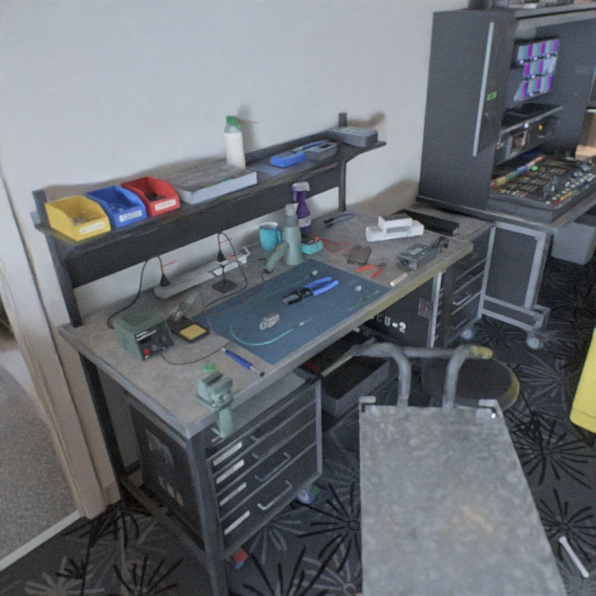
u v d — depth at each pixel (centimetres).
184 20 176.9
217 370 140.2
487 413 130.7
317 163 206.0
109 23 160.0
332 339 168.7
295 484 205.7
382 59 256.8
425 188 310.8
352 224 246.3
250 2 193.1
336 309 180.5
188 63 183.0
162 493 203.2
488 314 314.1
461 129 281.8
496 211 289.8
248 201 214.1
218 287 193.6
